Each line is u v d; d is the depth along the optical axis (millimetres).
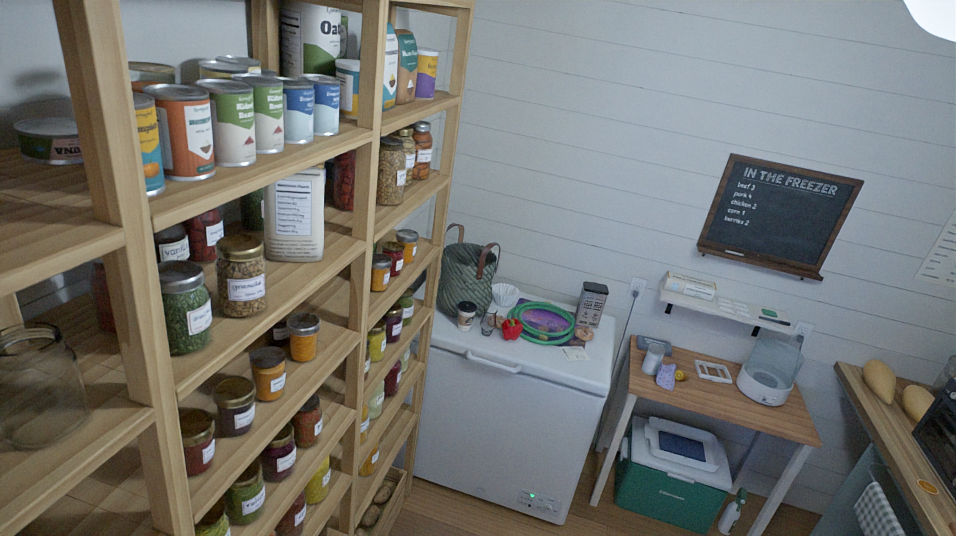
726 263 2394
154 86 711
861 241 2211
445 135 1725
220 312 912
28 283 499
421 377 2171
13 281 486
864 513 1900
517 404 2228
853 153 2089
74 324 827
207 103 714
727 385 2395
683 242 2406
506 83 2324
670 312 2560
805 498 2788
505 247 2649
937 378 2228
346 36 1372
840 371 2387
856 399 2209
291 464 1239
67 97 797
